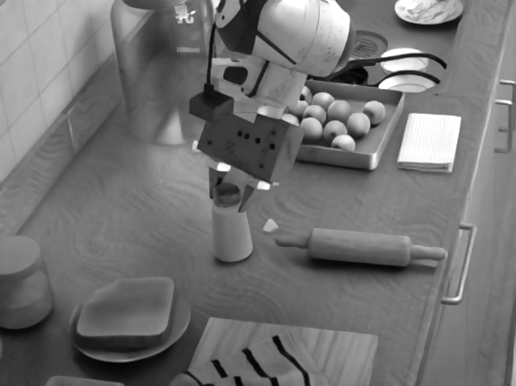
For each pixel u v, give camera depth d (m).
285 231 1.616
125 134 1.882
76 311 1.456
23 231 1.655
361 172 1.737
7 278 1.413
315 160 1.762
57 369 1.390
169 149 1.832
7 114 1.627
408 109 1.894
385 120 1.861
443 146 1.761
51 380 1.334
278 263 1.552
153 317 1.403
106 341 1.380
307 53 1.410
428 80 2.225
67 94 1.810
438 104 1.902
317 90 1.936
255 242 1.598
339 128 1.788
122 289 1.456
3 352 1.423
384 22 2.595
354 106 1.907
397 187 1.695
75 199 1.721
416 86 2.245
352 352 1.358
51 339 1.440
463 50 2.067
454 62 2.028
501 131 2.435
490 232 2.440
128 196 1.720
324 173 1.742
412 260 1.538
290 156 1.515
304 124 1.803
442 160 1.724
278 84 1.496
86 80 1.874
